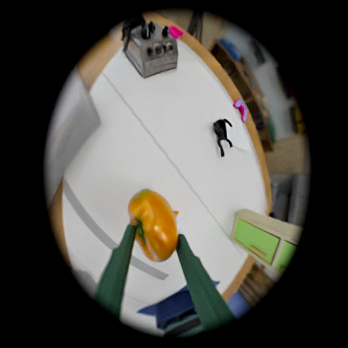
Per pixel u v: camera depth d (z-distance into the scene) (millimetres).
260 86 657
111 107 98
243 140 196
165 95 126
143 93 114
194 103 144
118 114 103
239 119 192
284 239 58
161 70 116
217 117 162
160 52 84
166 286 128
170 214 74
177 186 135
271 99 630
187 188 140
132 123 111
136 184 115
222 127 157
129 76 103
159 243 58
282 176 1053
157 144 124
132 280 106
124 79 101
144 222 64
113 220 102
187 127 139
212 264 170
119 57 90
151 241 58
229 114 177
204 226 154
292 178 824
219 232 169
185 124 138
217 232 167
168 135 129
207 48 781
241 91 961
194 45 148
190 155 141
